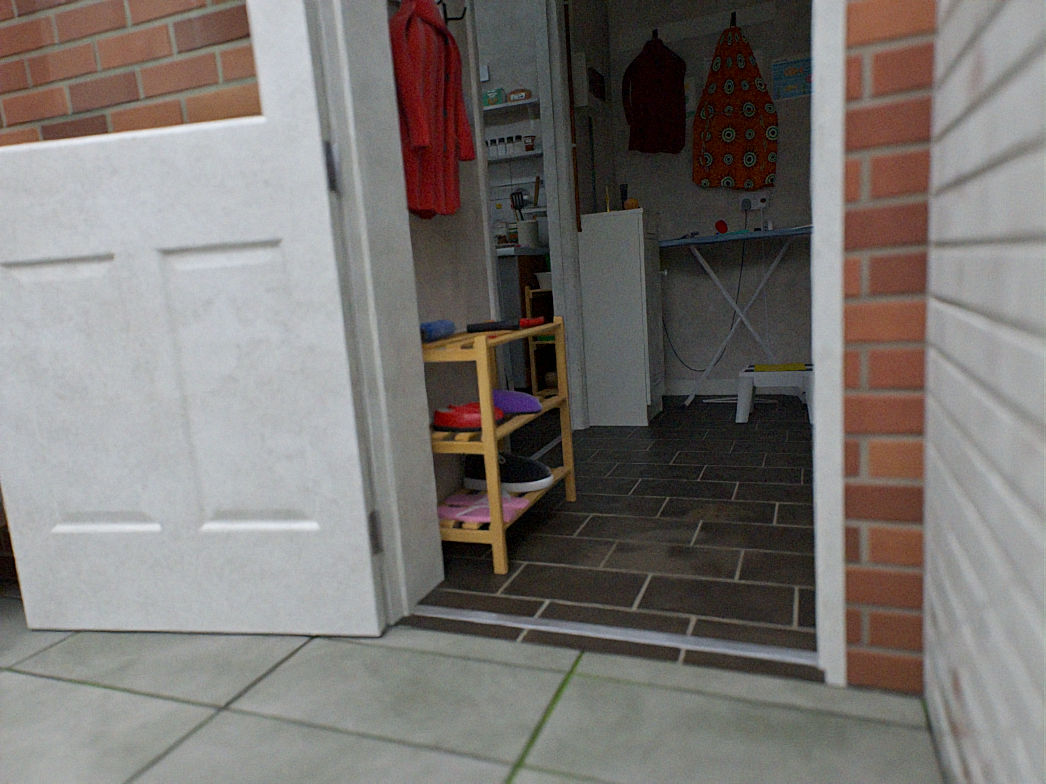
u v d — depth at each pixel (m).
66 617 1.737
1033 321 0.600
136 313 1.554
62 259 1.570
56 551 1.709
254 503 1.583
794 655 1.386
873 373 1.175
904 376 1.159
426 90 1.883
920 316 1.136
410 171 1.854
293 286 1.467
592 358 3.505
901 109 1.097
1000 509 0.709
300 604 1.598
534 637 1.529
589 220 3.388
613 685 1.335
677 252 4.071
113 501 1.657
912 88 1.088
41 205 1.553
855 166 1.132
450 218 2.237
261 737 1.268
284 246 1.457
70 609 1.730
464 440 1.861
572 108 3.297
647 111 3.900
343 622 1.583
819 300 1.227
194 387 1.564
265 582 1.607
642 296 3.362
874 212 1.134
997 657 0.735
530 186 4.320
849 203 1.146
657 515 2.212
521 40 4.186
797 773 1.080
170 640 1.656
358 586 1.560
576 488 2.550
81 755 1.268
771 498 2.289
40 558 1.721
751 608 1.584
